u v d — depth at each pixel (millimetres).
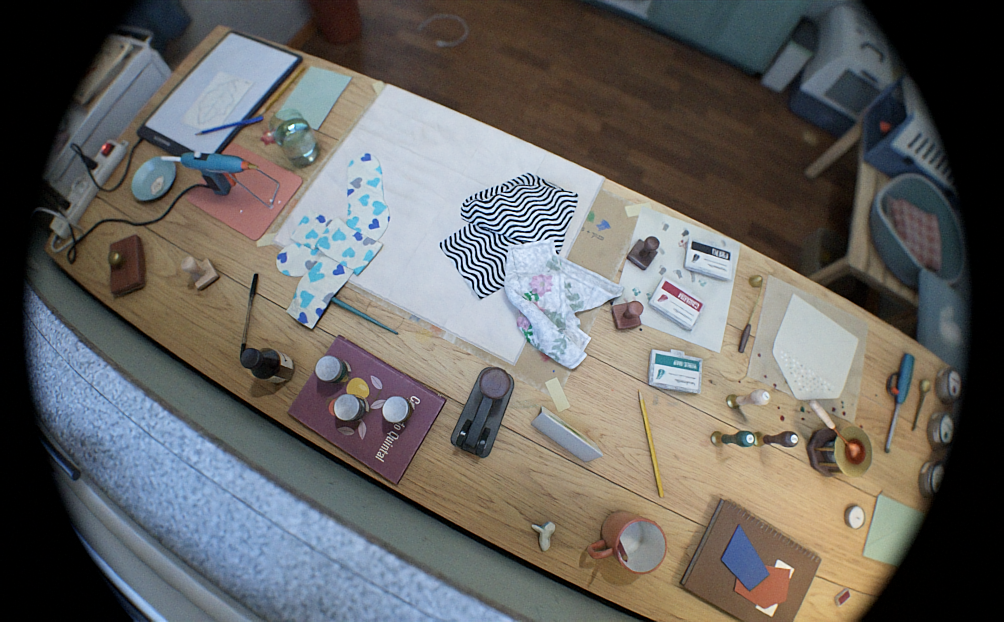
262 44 862
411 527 540
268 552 327
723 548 598
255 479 344
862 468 589
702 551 596
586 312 715
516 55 1846
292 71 845
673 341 707
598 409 670
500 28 1895
